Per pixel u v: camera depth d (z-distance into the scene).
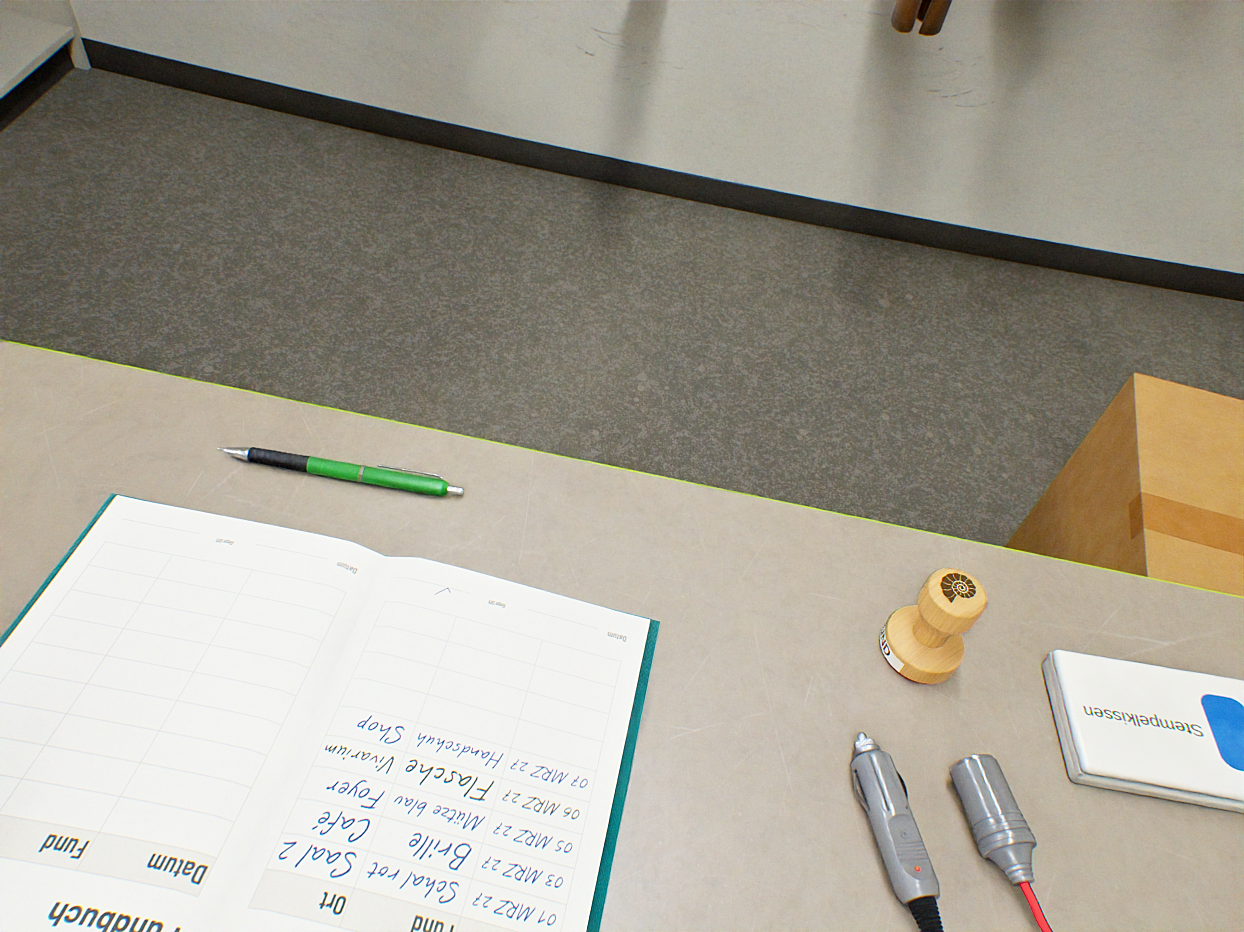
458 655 0.498
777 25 2.103
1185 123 2.130
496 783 0.460
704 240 2.334
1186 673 0.539
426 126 2.407
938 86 2.144
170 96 2.430
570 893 0.436
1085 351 2.225
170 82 2.447
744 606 0.553
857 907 0.455
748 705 0.513
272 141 2.369
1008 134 2.197
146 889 0.414
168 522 0.534
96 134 2.293
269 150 2.345
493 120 2.370
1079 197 2.279
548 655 0.507
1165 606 0.591
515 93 2.310
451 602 0.517
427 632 0.503
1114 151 2.192
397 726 0.469
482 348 2.001
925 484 1.903
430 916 0.420
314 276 2.079
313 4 2.244
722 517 0.593
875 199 2.357
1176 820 0.504
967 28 2.052
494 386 1.934
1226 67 2.043
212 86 2.434
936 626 0.504
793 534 0.591
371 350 1.957
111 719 0.460
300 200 2.239
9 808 0.433
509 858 0.441
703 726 0.502
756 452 1.904
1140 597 0.593
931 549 0.597
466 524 0.567
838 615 0.557
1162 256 2.357
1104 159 2.208
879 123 2.221
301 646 0.490
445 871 0.432
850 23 2.078
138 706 0.464
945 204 2.339
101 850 0.422
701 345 2.089
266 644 0.489
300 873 0.423
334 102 2.405
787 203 2.395
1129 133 2.160
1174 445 1.281
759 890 0.454
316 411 0.609
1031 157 2.227
